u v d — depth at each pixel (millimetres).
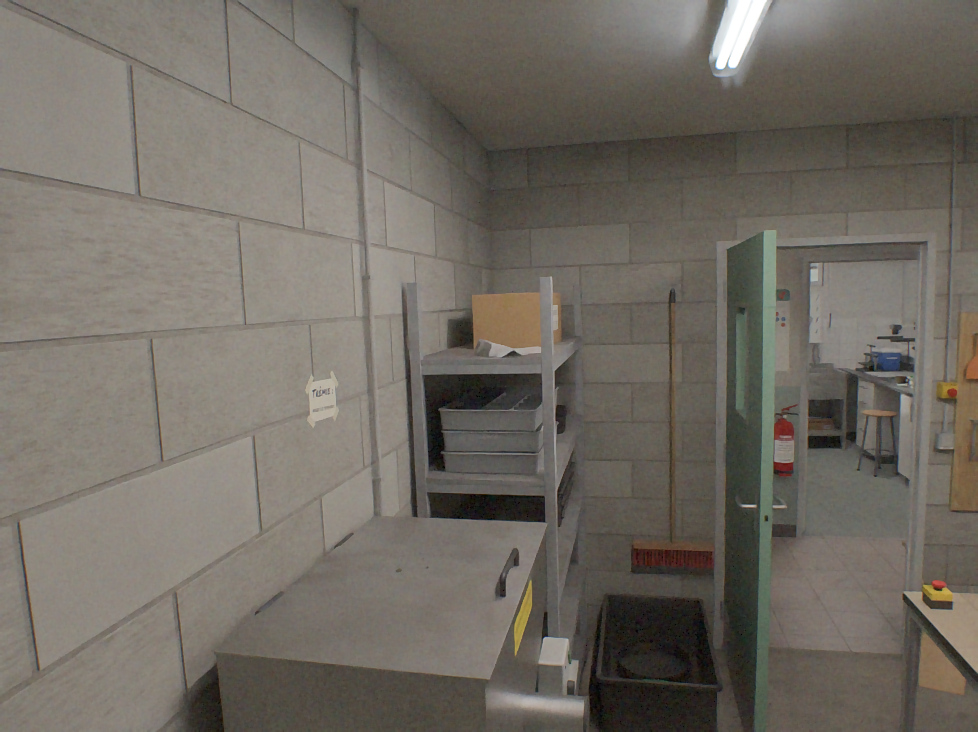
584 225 3243
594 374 3314
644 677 2987
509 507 2633
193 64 1055
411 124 2131
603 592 3434
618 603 3348
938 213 2897
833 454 7240
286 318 1347
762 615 2378
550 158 3238
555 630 2037
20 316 748
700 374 3203
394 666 952
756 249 2363
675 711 2574
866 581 4030
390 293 1934
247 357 1208
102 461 867
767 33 1884
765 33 1883
